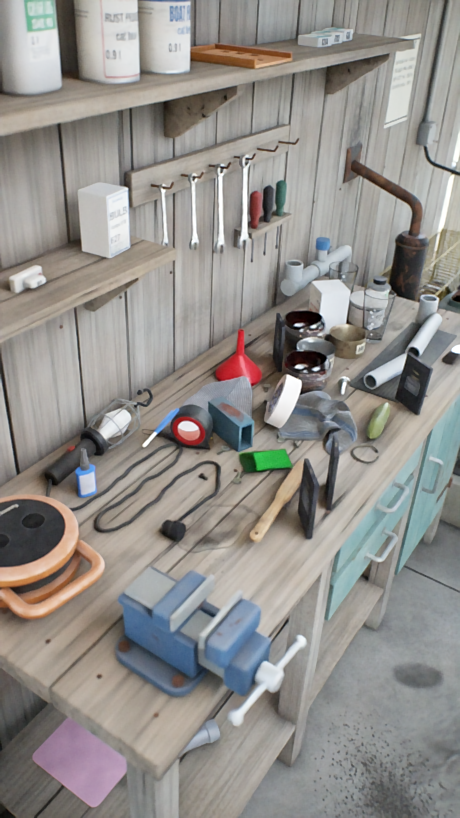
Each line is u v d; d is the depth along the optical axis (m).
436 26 2.522
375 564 2.093
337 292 1.970
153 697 1.041
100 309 1.509
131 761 0.997
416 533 2.186
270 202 1.861
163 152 1.506
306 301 2.224
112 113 1.343
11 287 1.157
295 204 2.085
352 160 2.304
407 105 2.540
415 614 2.284
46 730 1.700
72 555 1.230
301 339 1.899
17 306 1.120
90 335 1.511
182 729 1.001
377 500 1.597
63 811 1.545
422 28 2.429
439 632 2.227
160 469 1.490
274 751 1.679
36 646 1.108
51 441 1.522
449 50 2.714
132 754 0.984
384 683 2.065
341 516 1.389
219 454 1.542
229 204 1.790
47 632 1.131
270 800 1.770
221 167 1.605
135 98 1.082
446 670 2.111
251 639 1.016
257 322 2.087
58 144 1.259
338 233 2.421
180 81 1.173
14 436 1.421
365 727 1.944
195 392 1.751
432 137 2.750
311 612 1.515
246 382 1.765
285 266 2.062
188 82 1.174
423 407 1.733
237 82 1.286
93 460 1.508
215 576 1.245
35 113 0.935
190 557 1.281
